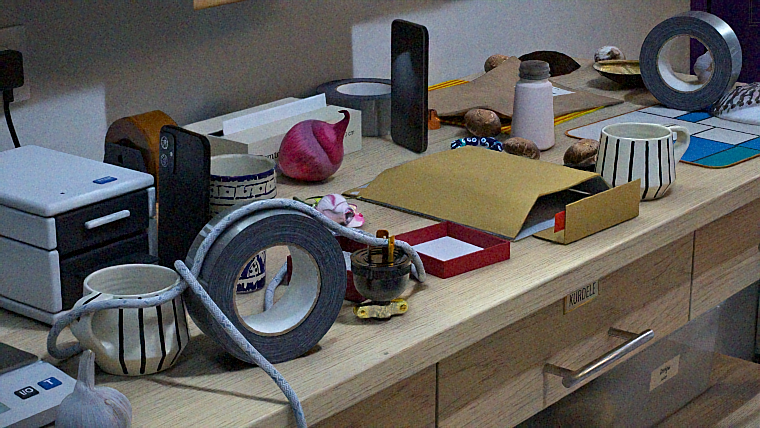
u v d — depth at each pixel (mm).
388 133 2046
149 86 1881
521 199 1651
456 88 2270
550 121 1962
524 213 1638
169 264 1478
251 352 1249
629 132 1819
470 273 1539
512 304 1482
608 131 1805
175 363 1325
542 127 1955
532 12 2508
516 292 1488
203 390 1272
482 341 1509
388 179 1766
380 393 1393
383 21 2212
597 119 2127
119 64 1837
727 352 3358
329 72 2140
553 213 1717
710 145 1989
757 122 2084
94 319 1285
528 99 1947
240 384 1283
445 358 1464
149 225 1460
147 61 1871
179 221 1455
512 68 2332
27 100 1740
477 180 1697
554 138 1979
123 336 1278
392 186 1754
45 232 1366
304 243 1307
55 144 1784
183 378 1295
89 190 1402
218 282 1274
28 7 1716
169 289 1290
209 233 1280
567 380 1575
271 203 1297
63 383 1236
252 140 1828
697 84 2330
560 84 2329
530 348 1583
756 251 1978
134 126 1657
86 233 1399
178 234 1459
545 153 1961
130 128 1662
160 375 1300
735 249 1927
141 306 1258
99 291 1337
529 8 2498
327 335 1385
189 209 1439
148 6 1855
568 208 1608
